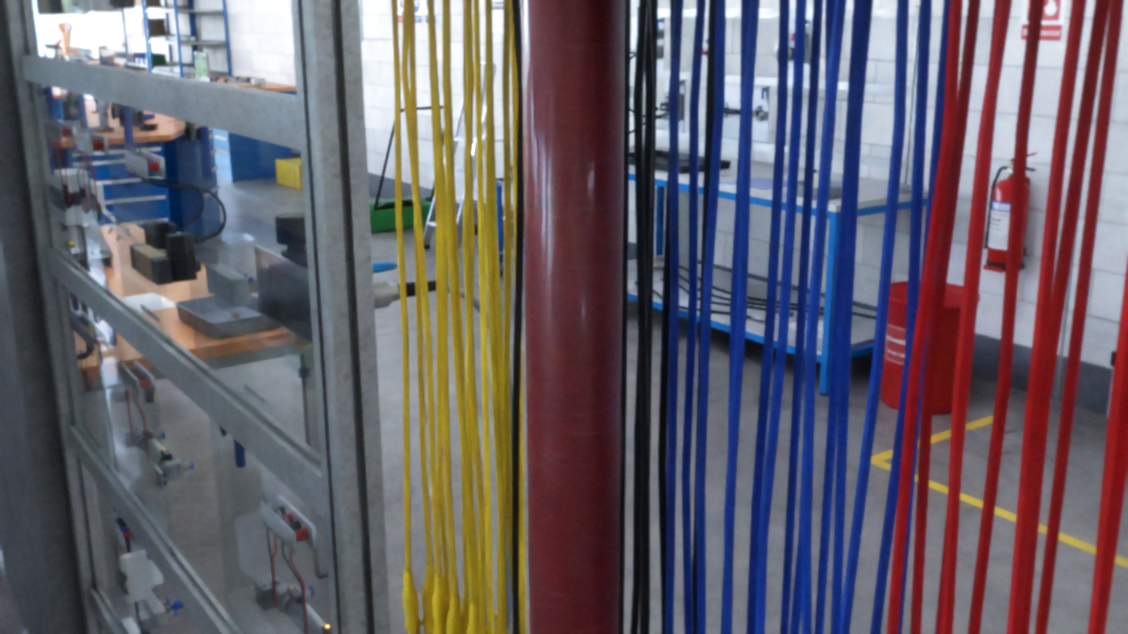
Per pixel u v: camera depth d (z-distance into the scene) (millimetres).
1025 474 326
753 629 453
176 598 3229
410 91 622
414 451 4293
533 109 401
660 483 492
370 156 10122
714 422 4580
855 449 4294
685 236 6678
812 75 437
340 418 904
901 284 4856
